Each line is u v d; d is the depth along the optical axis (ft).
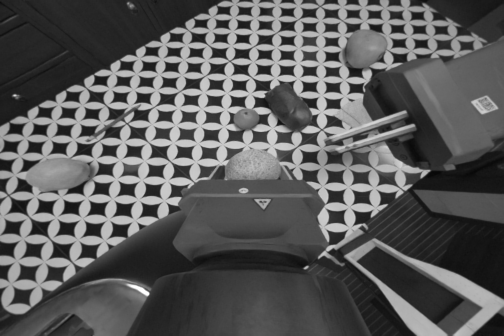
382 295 2.984
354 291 3.060
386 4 1.222
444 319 0.777
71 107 1.089
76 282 0.355
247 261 0.181
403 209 3.301
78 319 0.565
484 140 0.301
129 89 1.110
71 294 0.334
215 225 0.244
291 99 0.898
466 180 2.416
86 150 1.042
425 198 3.137
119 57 1.803
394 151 0.473
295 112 0.883
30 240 0.954
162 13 1.691
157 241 0.470
